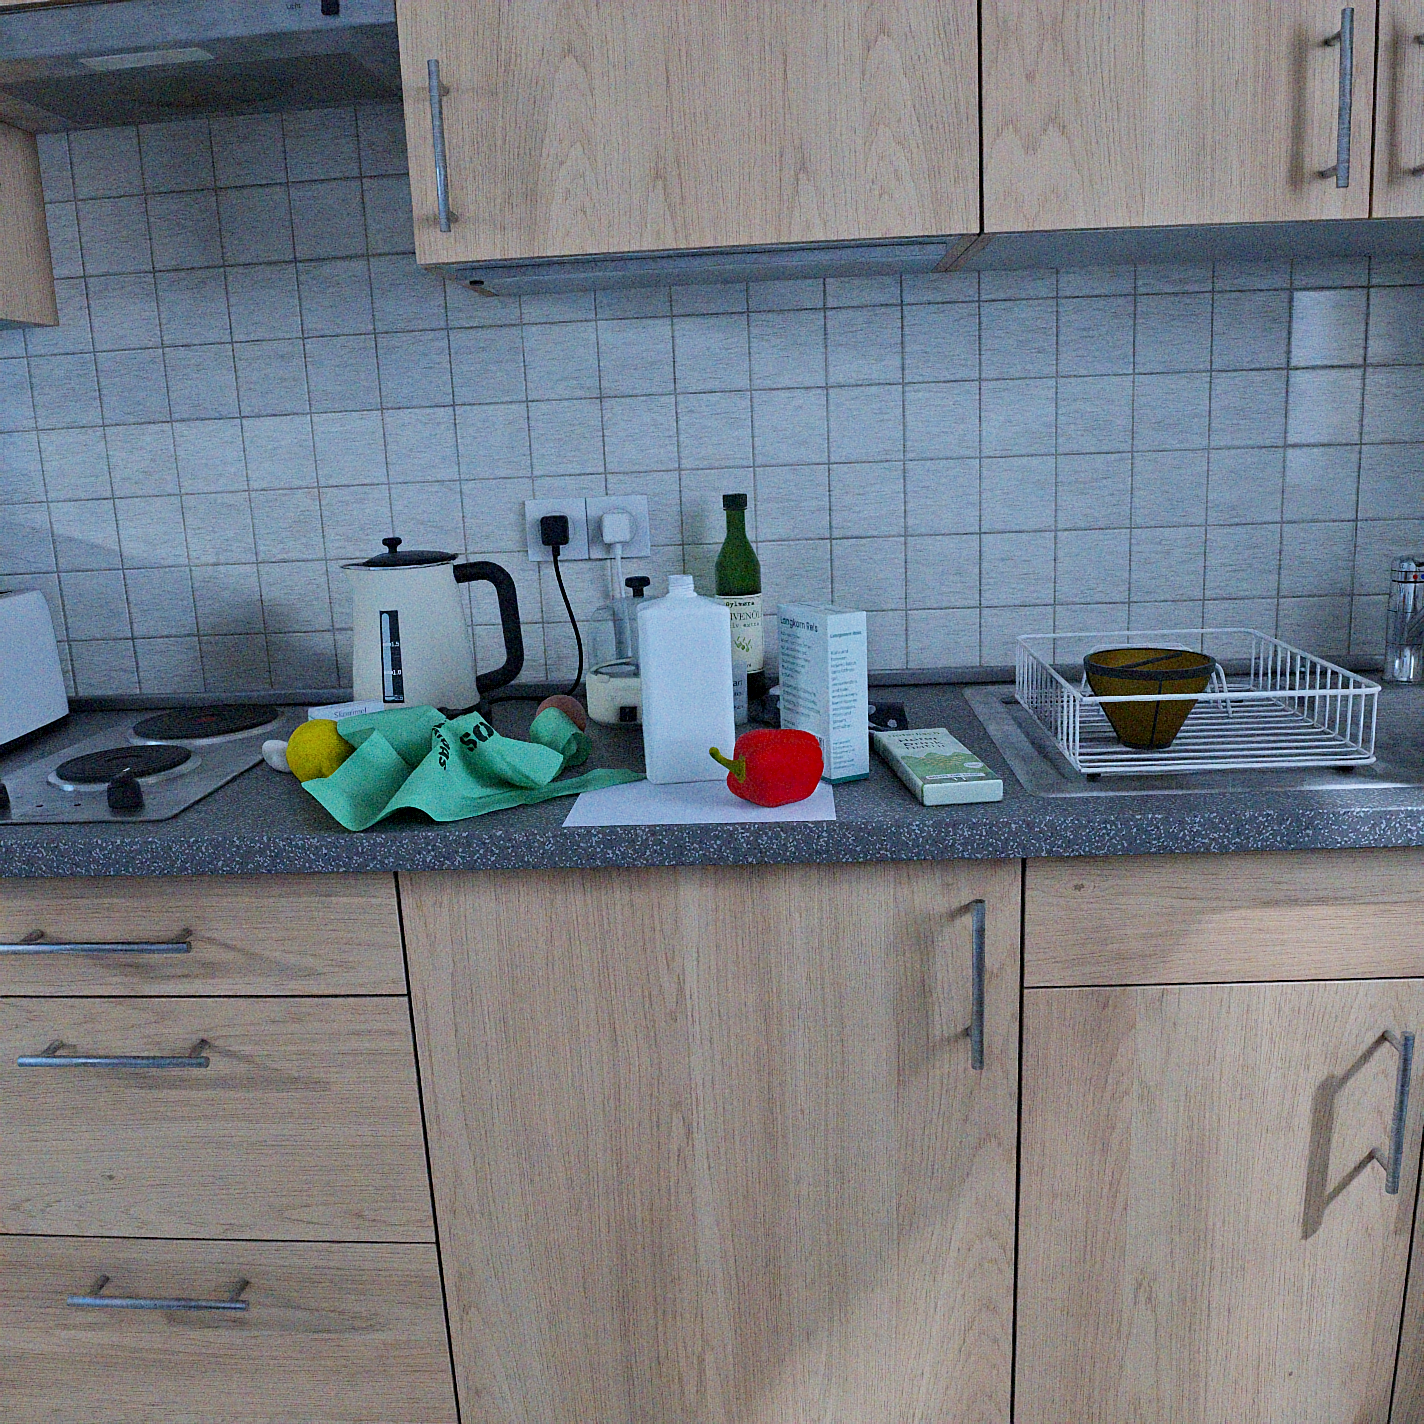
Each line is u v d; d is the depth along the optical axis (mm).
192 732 1528
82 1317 1341
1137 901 1162
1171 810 1112
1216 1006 1180
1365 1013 1173
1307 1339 1255
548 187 1293
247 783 1348
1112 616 1676
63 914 1233
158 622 1759
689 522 1683
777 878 1179
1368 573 1642
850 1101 1225
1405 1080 1139
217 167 1618
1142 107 1241
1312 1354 1258
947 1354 1283
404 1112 1258
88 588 1755
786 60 1252
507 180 1294
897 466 1650
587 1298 1294
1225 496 1633
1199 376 1601
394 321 1648
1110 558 1660
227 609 1749
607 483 1678
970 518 1659
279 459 1698
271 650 1758
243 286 1650
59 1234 1319
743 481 1667
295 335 1660
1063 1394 1286
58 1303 1339
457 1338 1315
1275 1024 1181
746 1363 1300
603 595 1712
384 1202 1283
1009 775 1247
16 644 1562
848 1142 1235
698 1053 1223
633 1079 1234
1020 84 1243
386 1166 1273
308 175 1613
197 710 1660
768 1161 1245
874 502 1663
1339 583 1648
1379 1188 1212
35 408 1703
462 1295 1302
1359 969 1164
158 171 1623
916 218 1278
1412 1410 1267
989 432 1634
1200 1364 1268
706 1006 1212
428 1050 1241
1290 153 1241
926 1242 1255
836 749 1235
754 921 1189
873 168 1270
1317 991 1171
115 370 1685
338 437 1687
